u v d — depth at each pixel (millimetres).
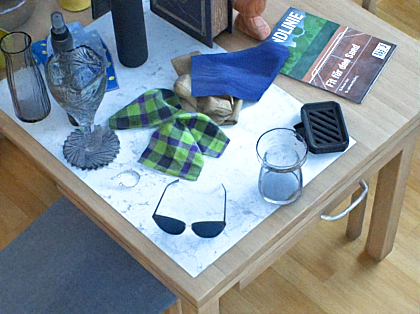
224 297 2576
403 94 2025
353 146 1933
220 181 1875
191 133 1935
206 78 2023
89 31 2153
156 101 1963
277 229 1803
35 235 2160
